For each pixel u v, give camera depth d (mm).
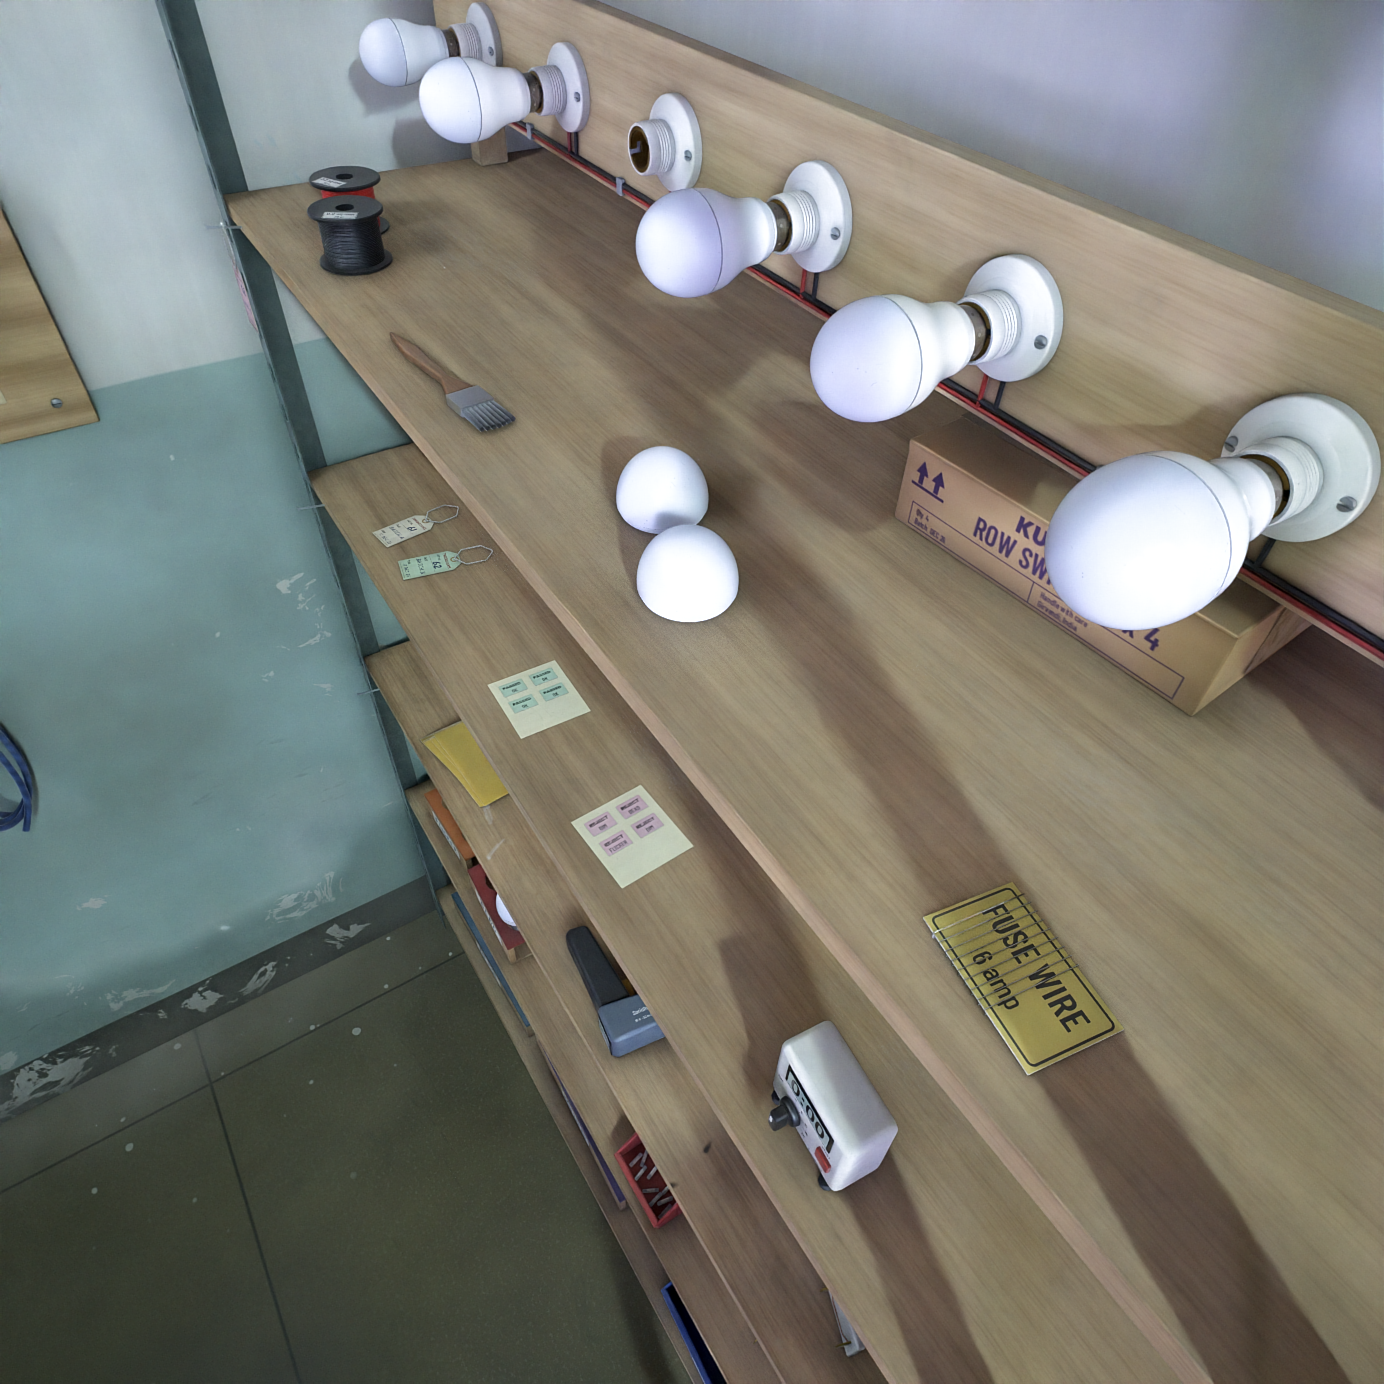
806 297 614
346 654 1388
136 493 1078
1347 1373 281
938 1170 614
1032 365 479
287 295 1036
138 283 951
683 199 515
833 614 516
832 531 570
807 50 748
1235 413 409
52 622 1116
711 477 606
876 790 430
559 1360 1397
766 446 635
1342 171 477
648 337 742
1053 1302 564
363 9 914
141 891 1451
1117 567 326
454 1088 1669
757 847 412
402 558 1039
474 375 688
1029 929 380
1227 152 519
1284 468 368
